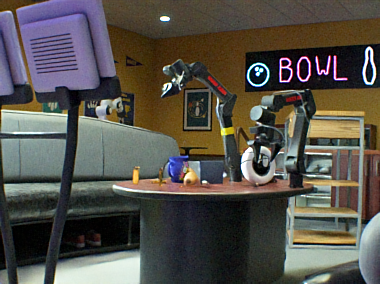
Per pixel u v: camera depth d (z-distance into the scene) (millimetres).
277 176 5692
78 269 2837
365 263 909
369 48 8643
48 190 2881
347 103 8858
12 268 1593
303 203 5423
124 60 10192
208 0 8032
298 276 2786
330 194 5164
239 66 9985
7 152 3198
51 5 1386
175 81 2458
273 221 2389
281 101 2159
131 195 1987
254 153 2141
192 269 2026
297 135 2284
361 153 3551
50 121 3491
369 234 911
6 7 7676
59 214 1473
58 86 1428
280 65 9493
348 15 8548
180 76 2494
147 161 4005
